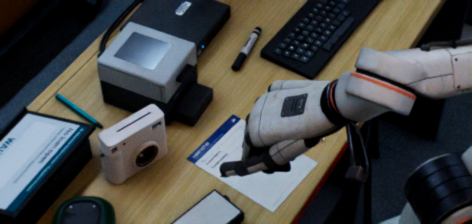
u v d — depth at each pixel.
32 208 1.661
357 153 1.178
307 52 1.979
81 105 1.897
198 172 1.776
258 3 2.117
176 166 1.786
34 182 1.676
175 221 1.665
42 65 3.254
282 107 1.272
